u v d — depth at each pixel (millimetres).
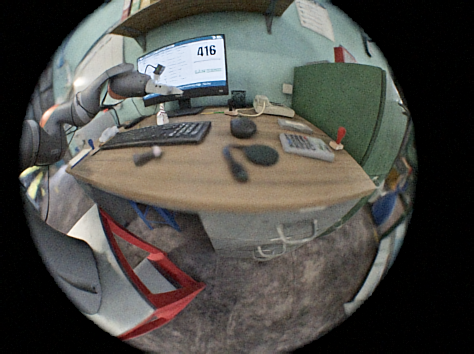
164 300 108
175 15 212
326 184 128
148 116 669
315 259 447
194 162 192
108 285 63
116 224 286
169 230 777
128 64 212
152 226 792
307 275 375
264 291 380
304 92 407
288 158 187
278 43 339
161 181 160
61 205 658
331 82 203
